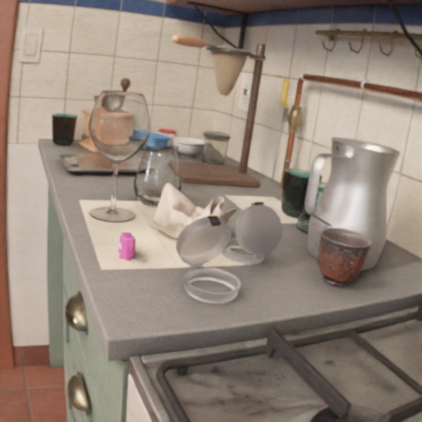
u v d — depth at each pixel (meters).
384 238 0.681
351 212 0.659
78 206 0.802
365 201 0.654
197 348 0.479
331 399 0.367
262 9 1.242
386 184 0.666
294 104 1.098
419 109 0.789
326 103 1.048
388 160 0.637
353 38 0.947
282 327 0.522
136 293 0.528
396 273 0.690
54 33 1.303
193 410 0.386
